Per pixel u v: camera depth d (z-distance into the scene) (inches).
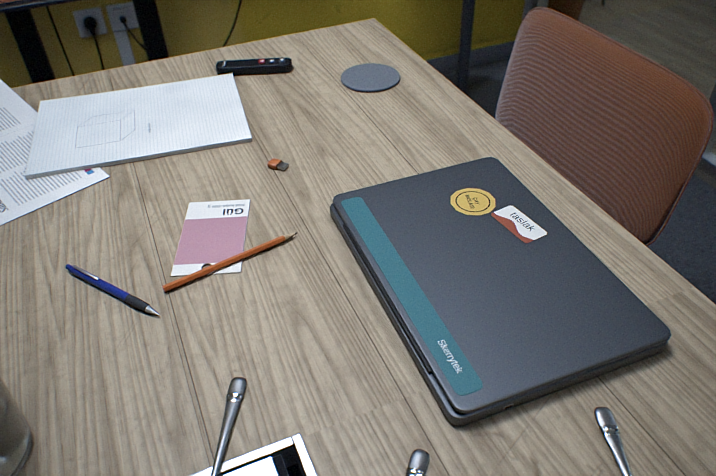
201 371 22.69
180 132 34.95
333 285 25.84
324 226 28.76
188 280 25.99
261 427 20.86
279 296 25.45
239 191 31.01
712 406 20.99
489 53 105.82
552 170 31.63
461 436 20.40
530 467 19.52
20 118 37.12
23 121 36.84
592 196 38.98
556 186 30.60
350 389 21.91
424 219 27.50
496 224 27.10
